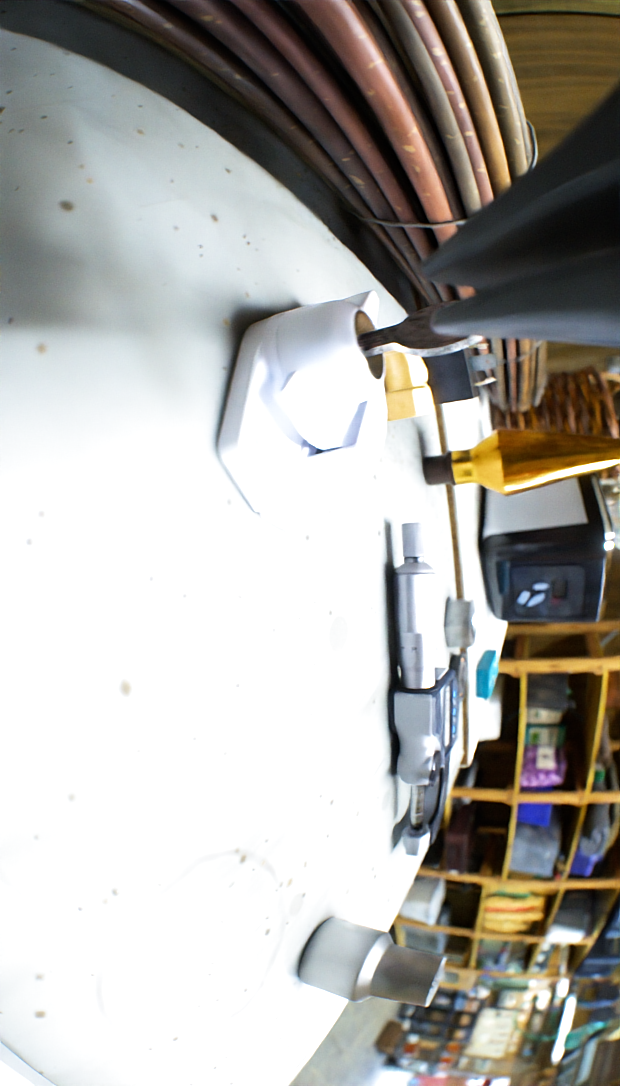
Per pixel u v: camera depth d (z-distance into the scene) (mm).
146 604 66
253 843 82
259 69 51
